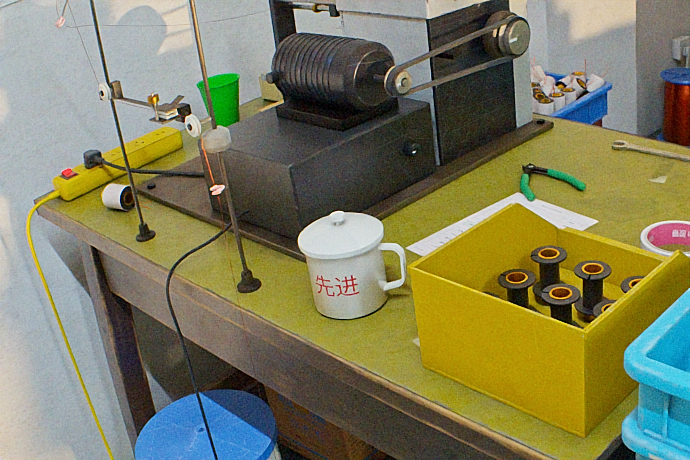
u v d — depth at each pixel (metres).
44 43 1.375
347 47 1.103
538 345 0.761
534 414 0.811
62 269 1.567
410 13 1.177
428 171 1.263
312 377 1.055
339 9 1.263
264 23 1.779
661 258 0.937
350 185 1.144
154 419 1.494
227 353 1.190
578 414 0.771
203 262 1.113
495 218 0.906
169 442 1.434
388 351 0.917
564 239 1.009
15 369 1.534
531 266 0.991
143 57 1.565
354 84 1.099
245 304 1.015
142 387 1.553
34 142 1.429
